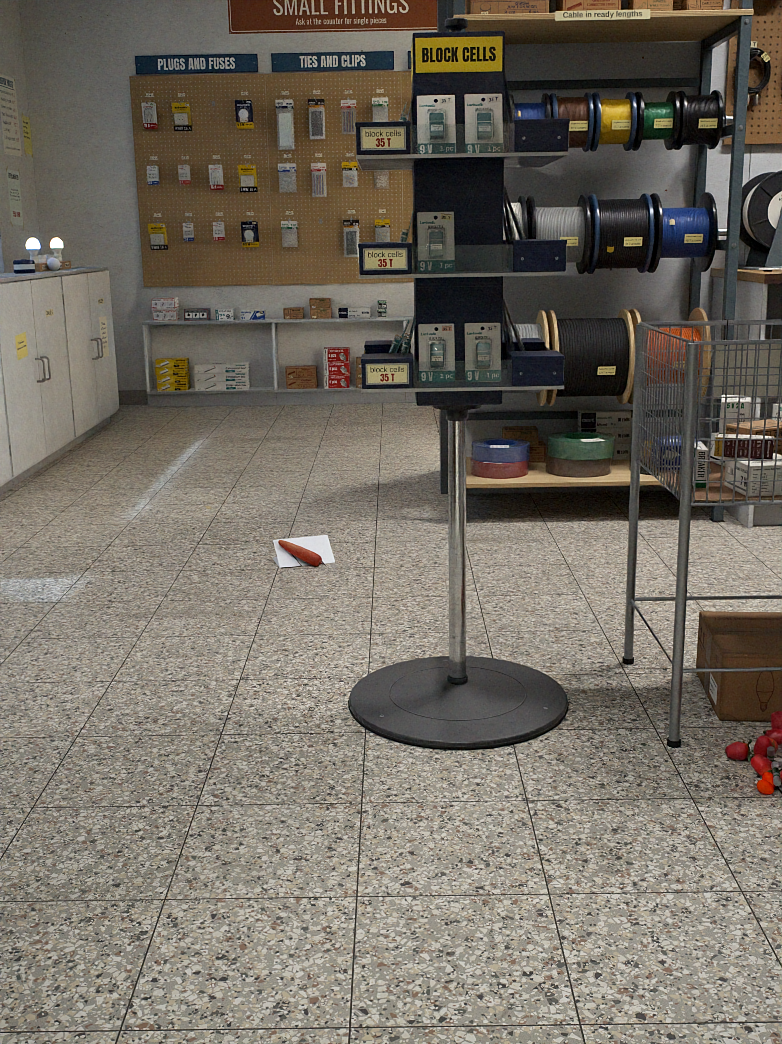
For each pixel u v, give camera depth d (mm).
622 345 3932
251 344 6958
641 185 4182
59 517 4207
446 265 2145
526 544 3733
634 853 1870
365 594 3243
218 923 1699
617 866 1833
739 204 3716
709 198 3853
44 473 5008
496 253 2166
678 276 4263
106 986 1560
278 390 6878
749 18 3576
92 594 3286
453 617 2421
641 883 1784
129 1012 1507
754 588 3236
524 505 4267
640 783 2106
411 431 5913
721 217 4209
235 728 2373
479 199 2142
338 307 6902
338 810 2027
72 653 2820
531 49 4066
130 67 6565
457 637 2430
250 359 6981
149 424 6283
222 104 6593
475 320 2198
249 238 6681
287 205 6733
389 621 3013
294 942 1650
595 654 2752
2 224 6150
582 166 4165
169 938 1664
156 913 1727
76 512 4280
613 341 3934
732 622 2516
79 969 1597
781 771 2061
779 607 3070
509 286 4273
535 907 1725
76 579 3435
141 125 6623
